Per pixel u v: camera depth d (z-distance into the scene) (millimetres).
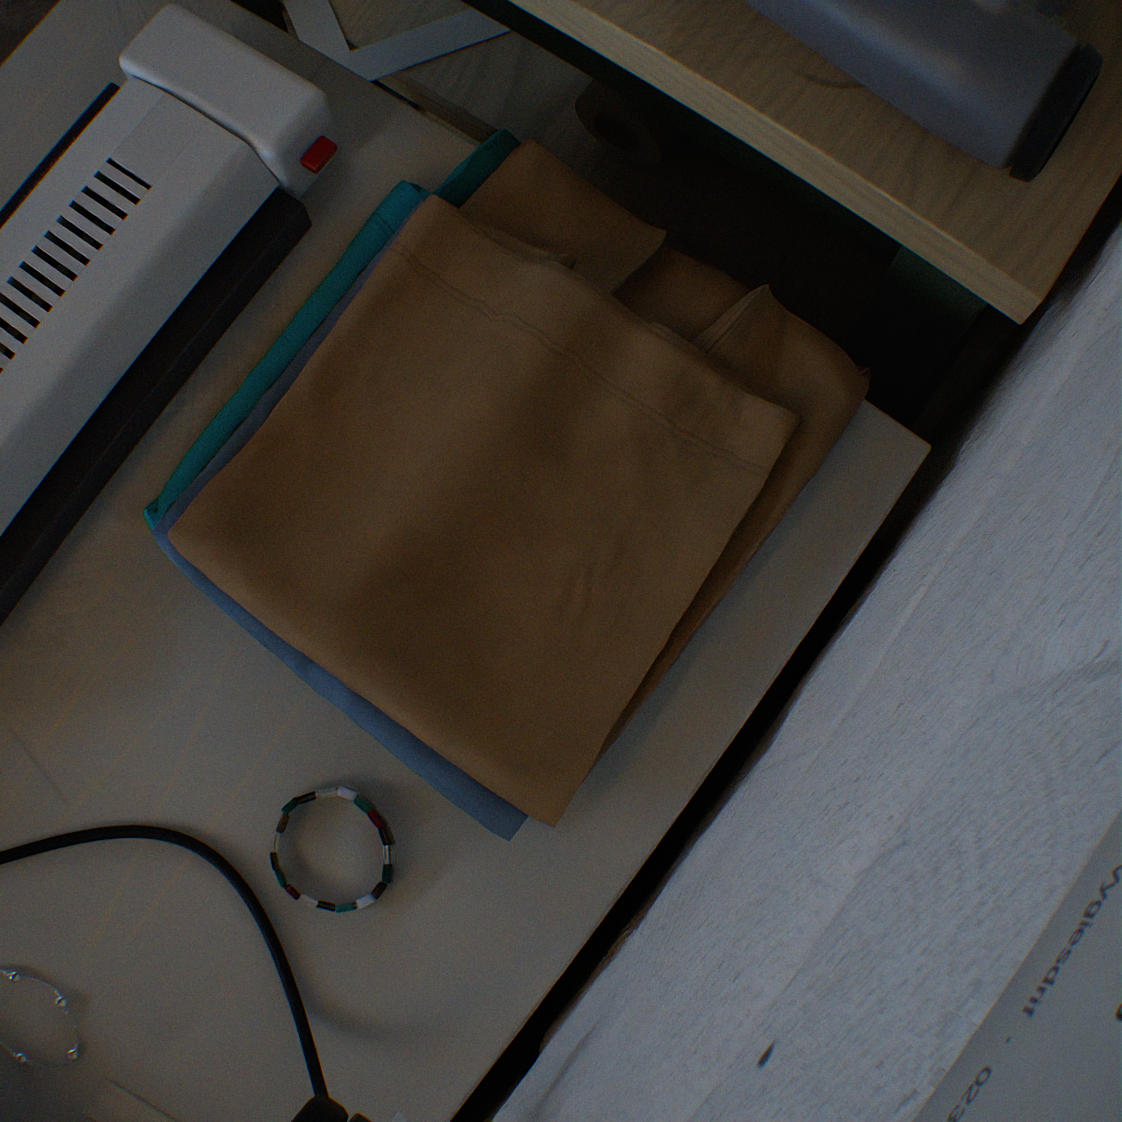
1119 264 600
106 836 735
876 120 709
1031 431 575
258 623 735
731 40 718
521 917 732
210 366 790
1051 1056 147
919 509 798
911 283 831
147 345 758
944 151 705
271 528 735
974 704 353
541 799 711
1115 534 304
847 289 1157
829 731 555
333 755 749
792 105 710
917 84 653
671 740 749
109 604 765
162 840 736
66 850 739
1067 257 694
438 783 727
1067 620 300
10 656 760
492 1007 723
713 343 754
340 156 814
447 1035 720
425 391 752
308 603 717
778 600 763
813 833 428
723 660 757
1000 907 216
